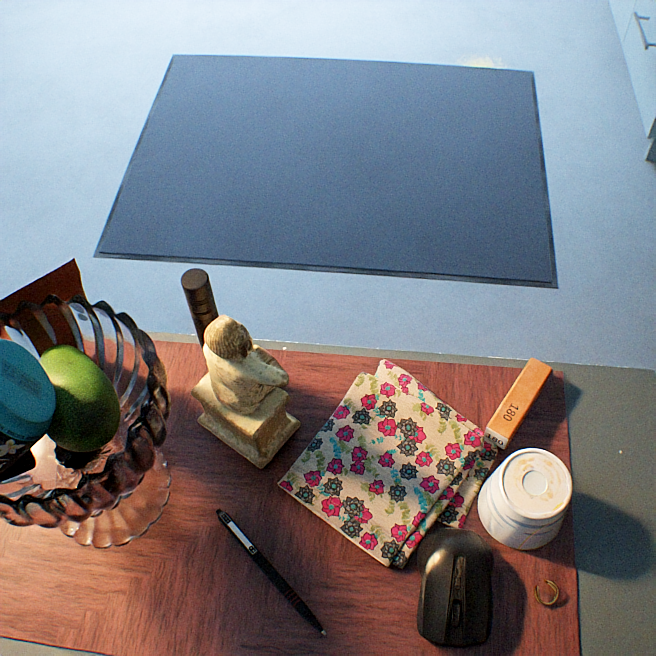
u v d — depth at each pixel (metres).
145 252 1.874
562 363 0.738
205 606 0.608
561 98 2.204
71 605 0.609
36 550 0.637
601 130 2.119
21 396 0.483
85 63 2.365
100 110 2.218
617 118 2.151
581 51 2.348
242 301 1.786
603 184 1.990
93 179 2.042
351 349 0.753
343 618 0.601
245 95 2.225
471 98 2.197
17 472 0.527
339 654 0.584
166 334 0.768
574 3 2.520
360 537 0.629
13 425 0.470
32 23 2.529
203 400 0.651
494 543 0.633
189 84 2.266
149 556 0.633
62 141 2.141
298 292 1.797
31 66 2.372
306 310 1.766
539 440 0.688
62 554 0.635
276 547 0.636
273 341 0.761
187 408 0.716
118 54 2.386
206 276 0.615
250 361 0.585
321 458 0.669
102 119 2.192
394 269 1.824
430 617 0.577
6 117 2.221
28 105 2.250
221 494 0.665
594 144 2.084
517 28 2.424
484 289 1.791
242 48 2.378
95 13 2.544
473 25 2.434
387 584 0.616
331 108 2.179
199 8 2.531
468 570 0.586
